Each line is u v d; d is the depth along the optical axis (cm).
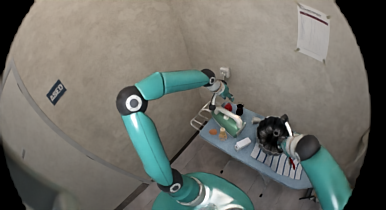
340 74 16.7
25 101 19.1
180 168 152.6
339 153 27.3
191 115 151.1
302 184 32.9
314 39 23.4
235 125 67.7
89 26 40.6
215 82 42.9
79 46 42.2
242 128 68.6
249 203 37.6
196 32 81.5
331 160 6.5
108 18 46.7
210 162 146.5
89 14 35.8
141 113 28.7
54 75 35.7
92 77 57.2
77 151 61.1
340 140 26.5
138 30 65.6
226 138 72.0
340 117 25.0
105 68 61.6
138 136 29.3
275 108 77.6
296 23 26.9
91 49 49.2
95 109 66.0
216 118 80.2
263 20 41.2
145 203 126.2
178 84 34.1
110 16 46.8
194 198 42.4
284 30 36.0
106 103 71.1
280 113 76.0
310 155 12.7
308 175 10.8
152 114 105.9
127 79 76.6
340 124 25.7
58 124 45.7
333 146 35.0
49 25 17.0
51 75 33.8
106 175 87.5
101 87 64.4
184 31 88.2
